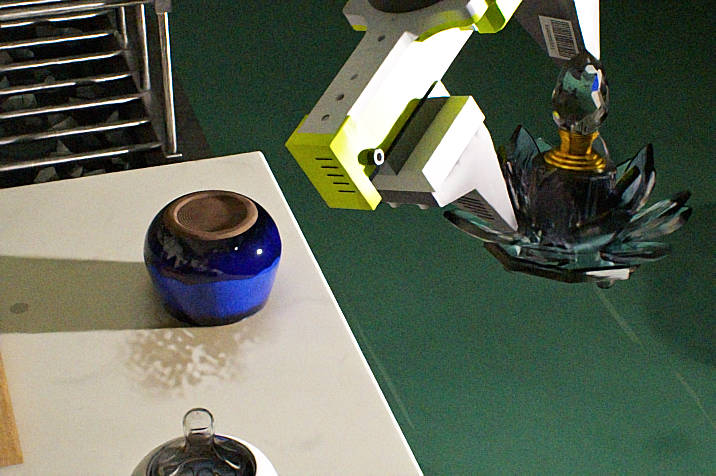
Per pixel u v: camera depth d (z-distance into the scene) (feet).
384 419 3.242
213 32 10.738
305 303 3.554
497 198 2.208
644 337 8.084
